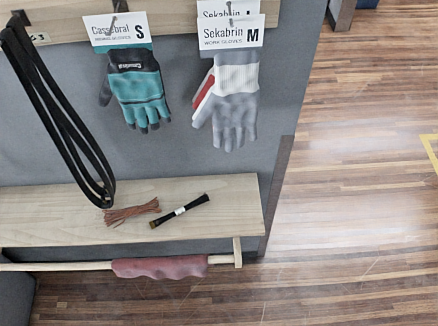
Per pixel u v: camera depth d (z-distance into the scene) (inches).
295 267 65.37
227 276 64.97
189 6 21.70
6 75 26.48
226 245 61.36
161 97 24.69
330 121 86.41
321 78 95.85
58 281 65.73
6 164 37.01
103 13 21.80
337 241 67.97
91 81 27.59
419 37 105.69
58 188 40.45
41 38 23.01
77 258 64.22
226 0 20.20
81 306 62.79
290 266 65.52
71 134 27.13
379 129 84.16
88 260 64.86
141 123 27.10
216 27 19.44
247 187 39.28
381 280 62.93
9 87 27.58
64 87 27.99
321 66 98.81
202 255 36.54
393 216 70.43
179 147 35.66
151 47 21.81
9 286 55.98
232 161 38.33
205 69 27.02
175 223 37.06
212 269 65.88
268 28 24.14
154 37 24.38
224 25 19.35
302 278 64.09
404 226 68.96
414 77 94.72
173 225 36.93
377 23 110.60
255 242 60.61
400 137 82.41
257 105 24.07
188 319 60.81
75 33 22.92
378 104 89.10
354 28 109.18
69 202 39.25
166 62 26.29
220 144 27.73
